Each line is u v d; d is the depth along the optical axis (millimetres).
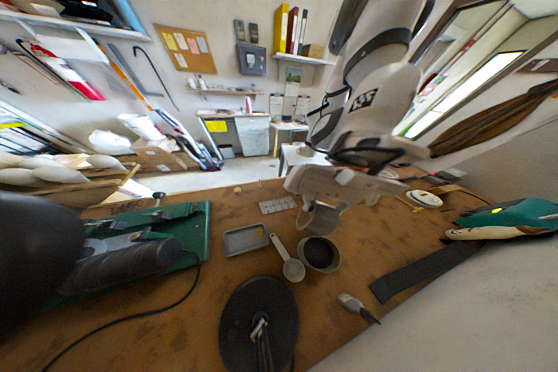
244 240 338
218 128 1594
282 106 1770
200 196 454
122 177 372
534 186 490
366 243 359
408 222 430
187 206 339
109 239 294
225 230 359
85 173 360
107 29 795
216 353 198
